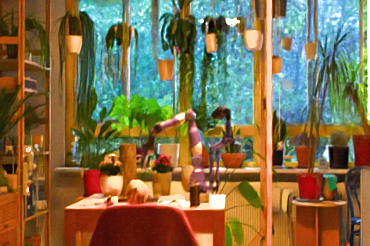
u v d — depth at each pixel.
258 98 6.739
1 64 5.819
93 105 6.075
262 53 6.393
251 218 6.554
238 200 6.562
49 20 6.398
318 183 6.019
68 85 6.850
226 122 3.775
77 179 6.783
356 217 6.251
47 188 6.380
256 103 6.739
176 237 3.279
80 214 3.816
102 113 6.188
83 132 6.192
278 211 6.503
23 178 5.544
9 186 5.348
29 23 5.806
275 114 6.547
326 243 6.114
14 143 5.959
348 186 6.528
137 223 3.255
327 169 6.438
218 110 3.780
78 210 3.811
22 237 5.553
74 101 6.869
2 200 5.094
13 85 5.630
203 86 6.026
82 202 4.119
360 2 6.748
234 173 6.681
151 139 4.182
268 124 5.371
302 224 6.161
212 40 5.924
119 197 4.449
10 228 5.287
